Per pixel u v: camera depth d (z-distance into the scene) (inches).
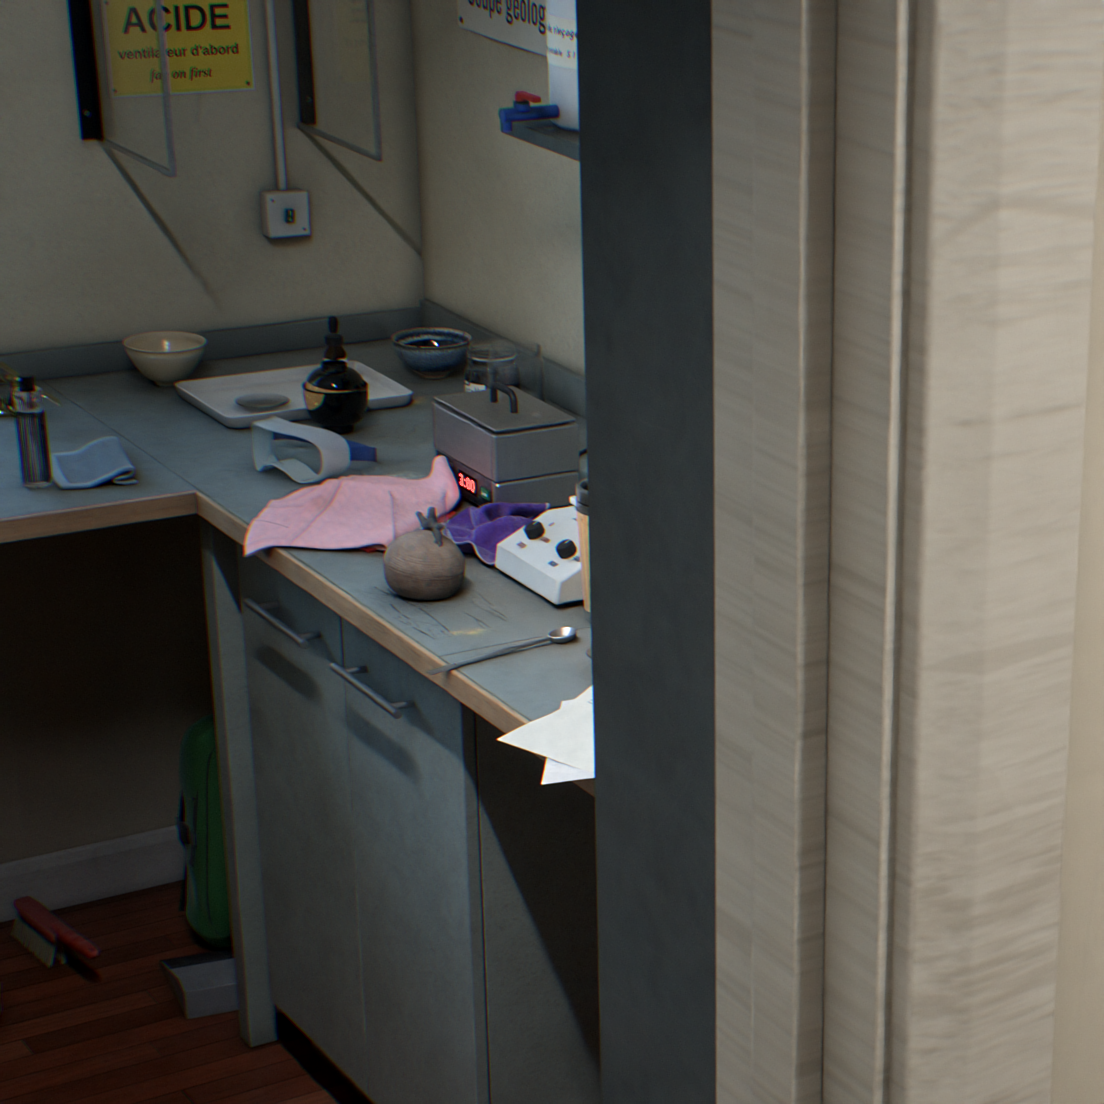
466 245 175.09
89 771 178.54
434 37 172.64
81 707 176.74
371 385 169.52
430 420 163.69
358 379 159.11
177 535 176.81
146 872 182.85
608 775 49.04
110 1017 166.82
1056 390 31.79
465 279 176.22
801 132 30.55
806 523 32.37
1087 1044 36.66
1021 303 30.98
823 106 30.60
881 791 32.95
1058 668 33.30
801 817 33.83
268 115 171.32
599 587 47.82
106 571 174.72
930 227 30.17
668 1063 49.45
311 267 176.32
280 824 154.03
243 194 172.01
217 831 171.23
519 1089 140.46
